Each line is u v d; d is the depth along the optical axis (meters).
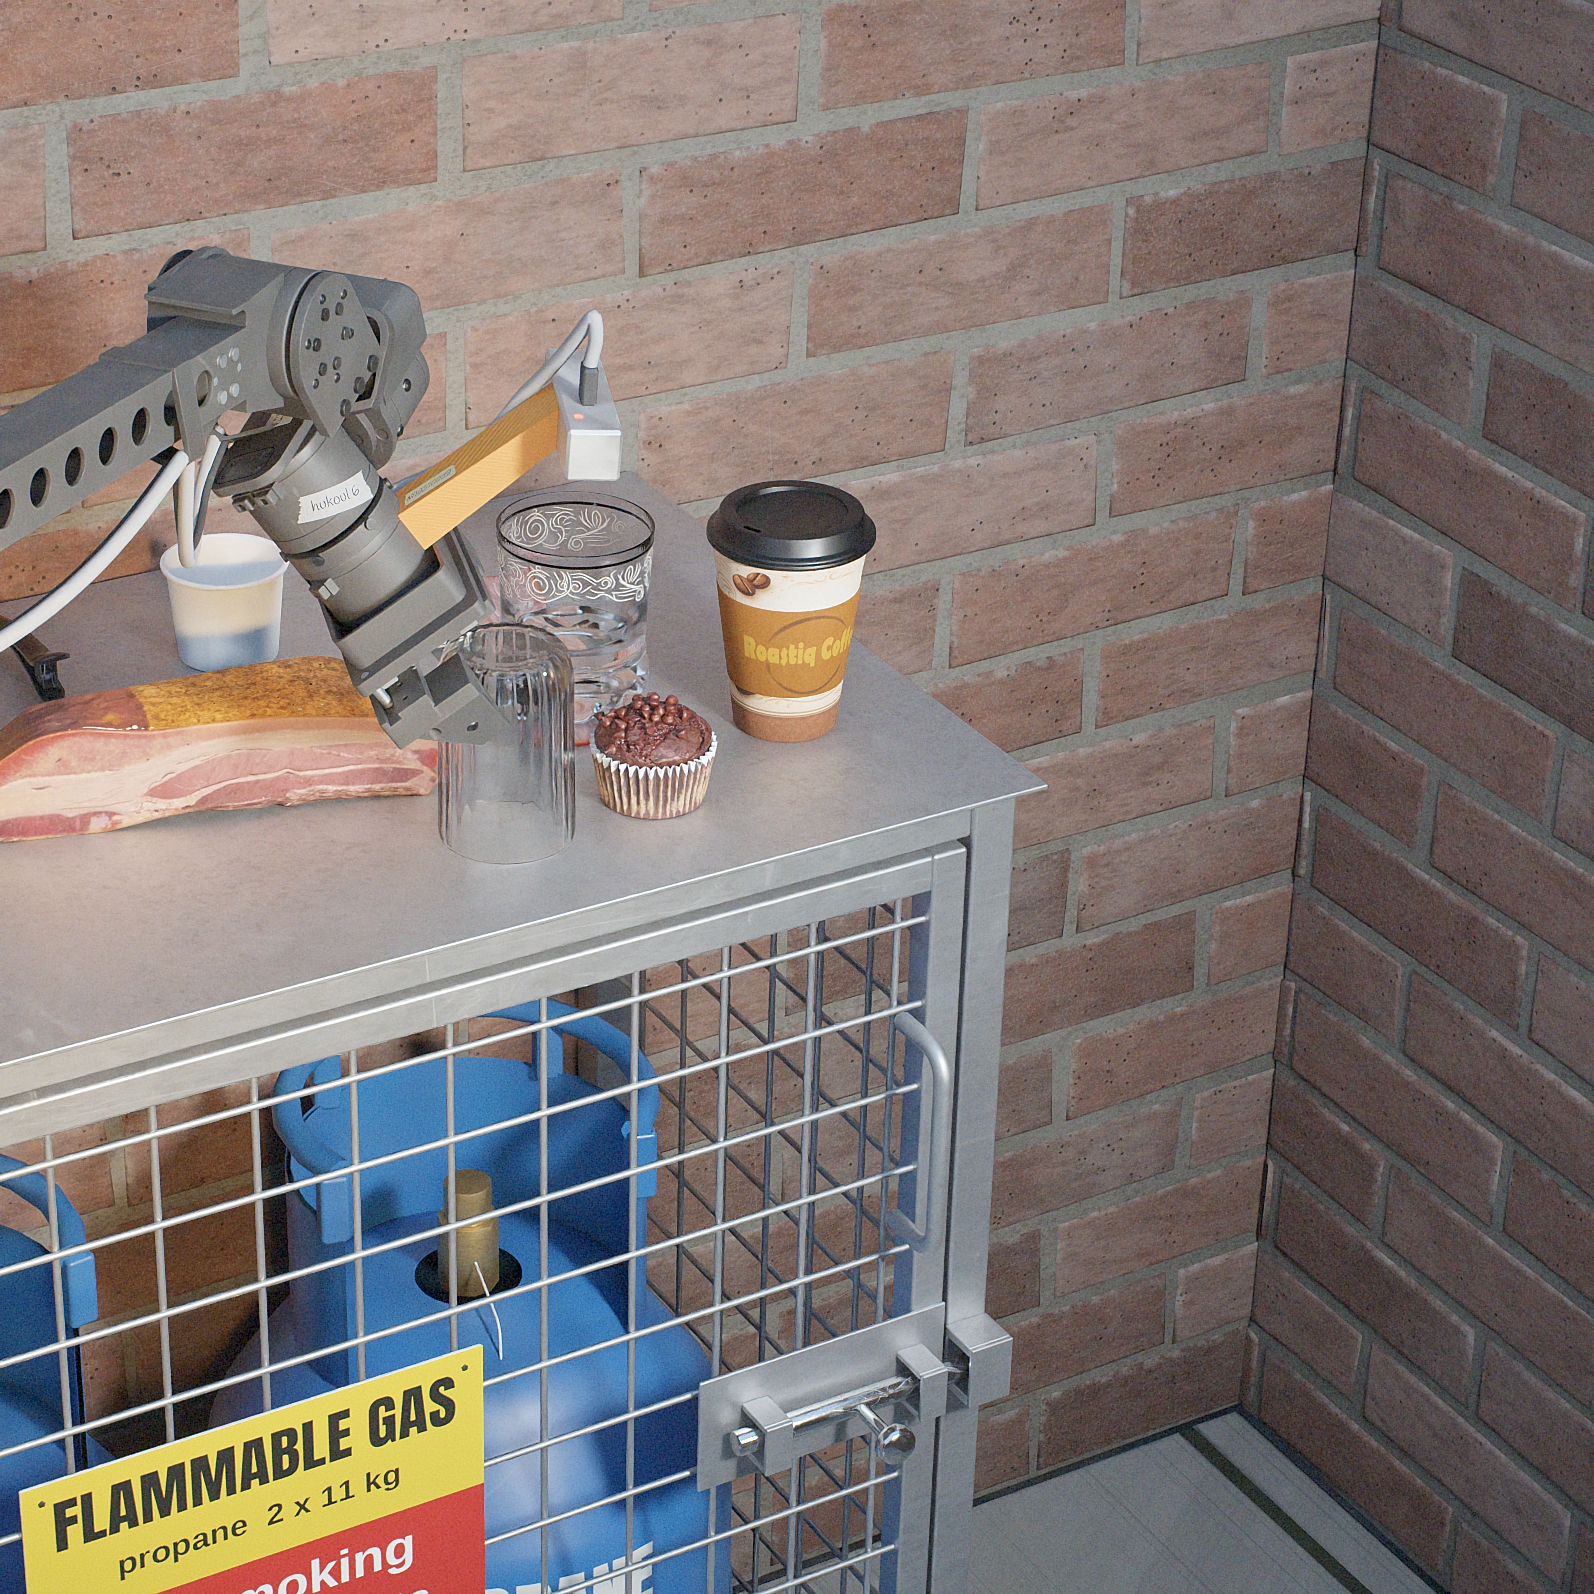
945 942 2.023
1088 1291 2.839
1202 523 2.573
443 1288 2.229
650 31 2.206
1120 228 2.438
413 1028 1.869
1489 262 2.427
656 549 2.225
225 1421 2.248
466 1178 2.209
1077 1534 2.840
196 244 2.115
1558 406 2.405
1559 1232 2.587
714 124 2.251
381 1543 2.003
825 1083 2.613
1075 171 2.398
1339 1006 2.748
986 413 2.443
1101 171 2.408
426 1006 1.868
